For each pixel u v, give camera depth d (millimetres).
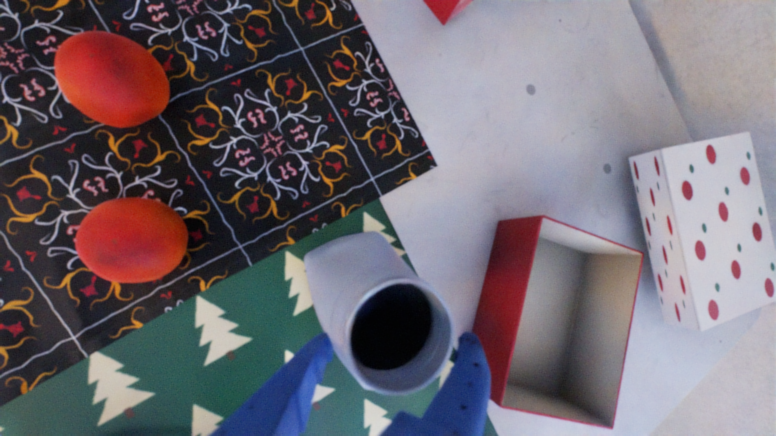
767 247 341
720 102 396
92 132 232
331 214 274
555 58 347
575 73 353
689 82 412
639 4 414
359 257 146
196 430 240
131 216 195
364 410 273
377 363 181
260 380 253
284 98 269
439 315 127
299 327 263
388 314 244
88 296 226
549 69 344
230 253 252
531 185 330
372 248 150
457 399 98
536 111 337
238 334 251
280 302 260
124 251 191
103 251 188
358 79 287
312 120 274
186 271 243
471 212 310
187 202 245
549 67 344
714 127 413
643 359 356
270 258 260
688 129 438
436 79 308
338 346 124
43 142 224
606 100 363
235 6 263
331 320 130
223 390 246
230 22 261
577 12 358
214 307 247
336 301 131
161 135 243
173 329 239
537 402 276
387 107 293
